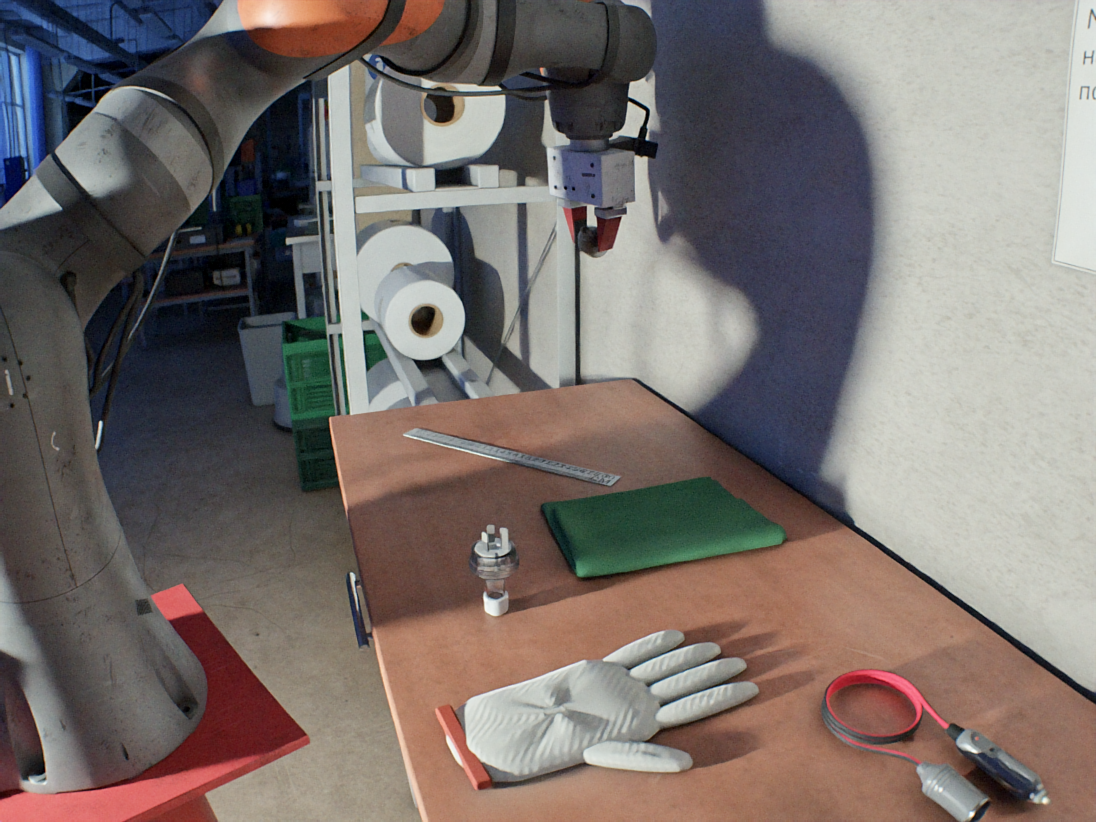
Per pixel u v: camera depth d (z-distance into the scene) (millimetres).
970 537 584
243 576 2133
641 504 794
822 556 688
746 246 885
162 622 595
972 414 574
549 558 705
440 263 2084
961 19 498
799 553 696
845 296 723
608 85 845
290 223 4229
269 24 538
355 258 1264
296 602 2017
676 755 442
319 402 2750
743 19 798
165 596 772
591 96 850
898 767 415
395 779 1393
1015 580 531
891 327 663
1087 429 453
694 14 897
